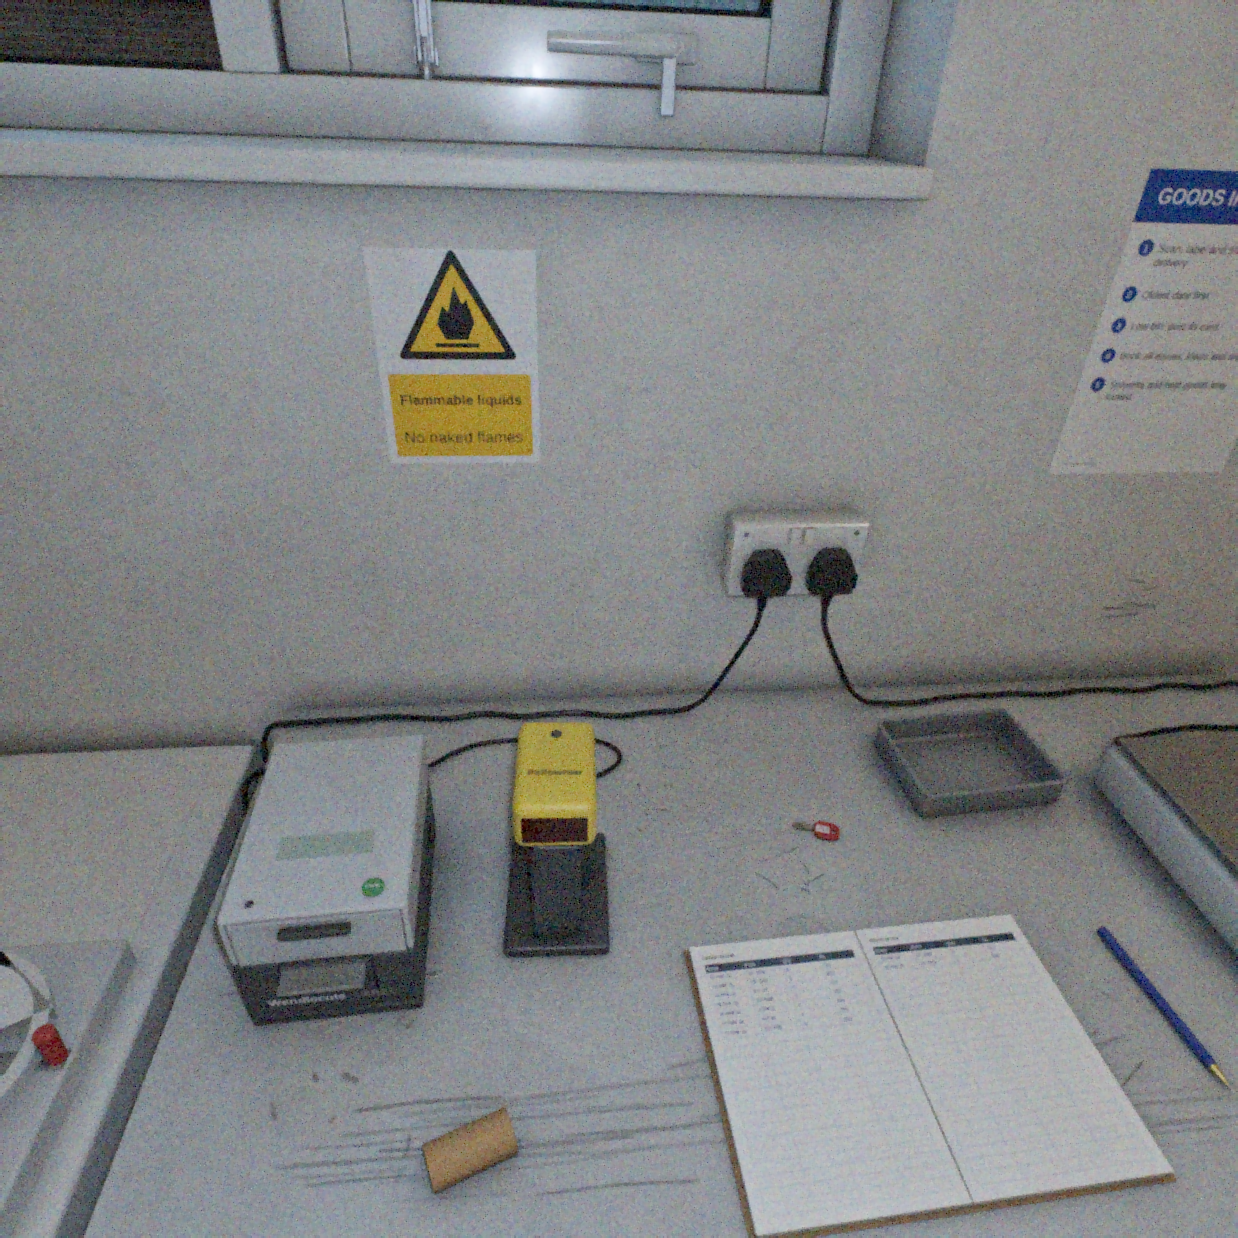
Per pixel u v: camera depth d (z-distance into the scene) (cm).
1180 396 86.4
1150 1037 64.6
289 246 70.0
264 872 59.9
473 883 75.1
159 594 86.7
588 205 70.7
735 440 83.9
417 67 77.3
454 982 66.7
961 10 65.8
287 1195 53.5
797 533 85.6
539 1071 60.8
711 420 82.5
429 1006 64.8
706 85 80.5
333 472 81.4
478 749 90.4
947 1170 55.2
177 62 75.8
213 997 64.9
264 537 84.4
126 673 91.6
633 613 94.2
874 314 78.4
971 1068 61.1
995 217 74.7
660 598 93.5
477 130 78.7
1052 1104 59.1
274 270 70.9
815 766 89.9
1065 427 87.0
